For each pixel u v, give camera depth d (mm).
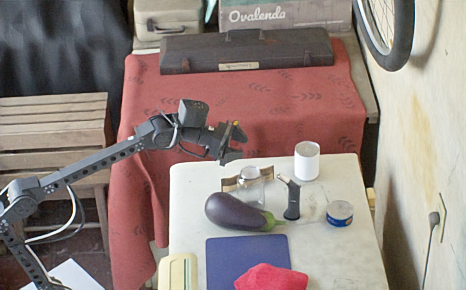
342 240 2701
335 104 3175
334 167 2970
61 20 3593
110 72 3673
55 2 3590
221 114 3143
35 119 3516
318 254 2659
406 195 2796
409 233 2782
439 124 2325
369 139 3435
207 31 3607
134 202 3266
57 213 4172
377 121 3238
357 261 2631
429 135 2443
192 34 3414
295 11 3487
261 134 3162
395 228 3008
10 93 3721
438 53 2294
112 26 3574
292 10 3483
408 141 2722
